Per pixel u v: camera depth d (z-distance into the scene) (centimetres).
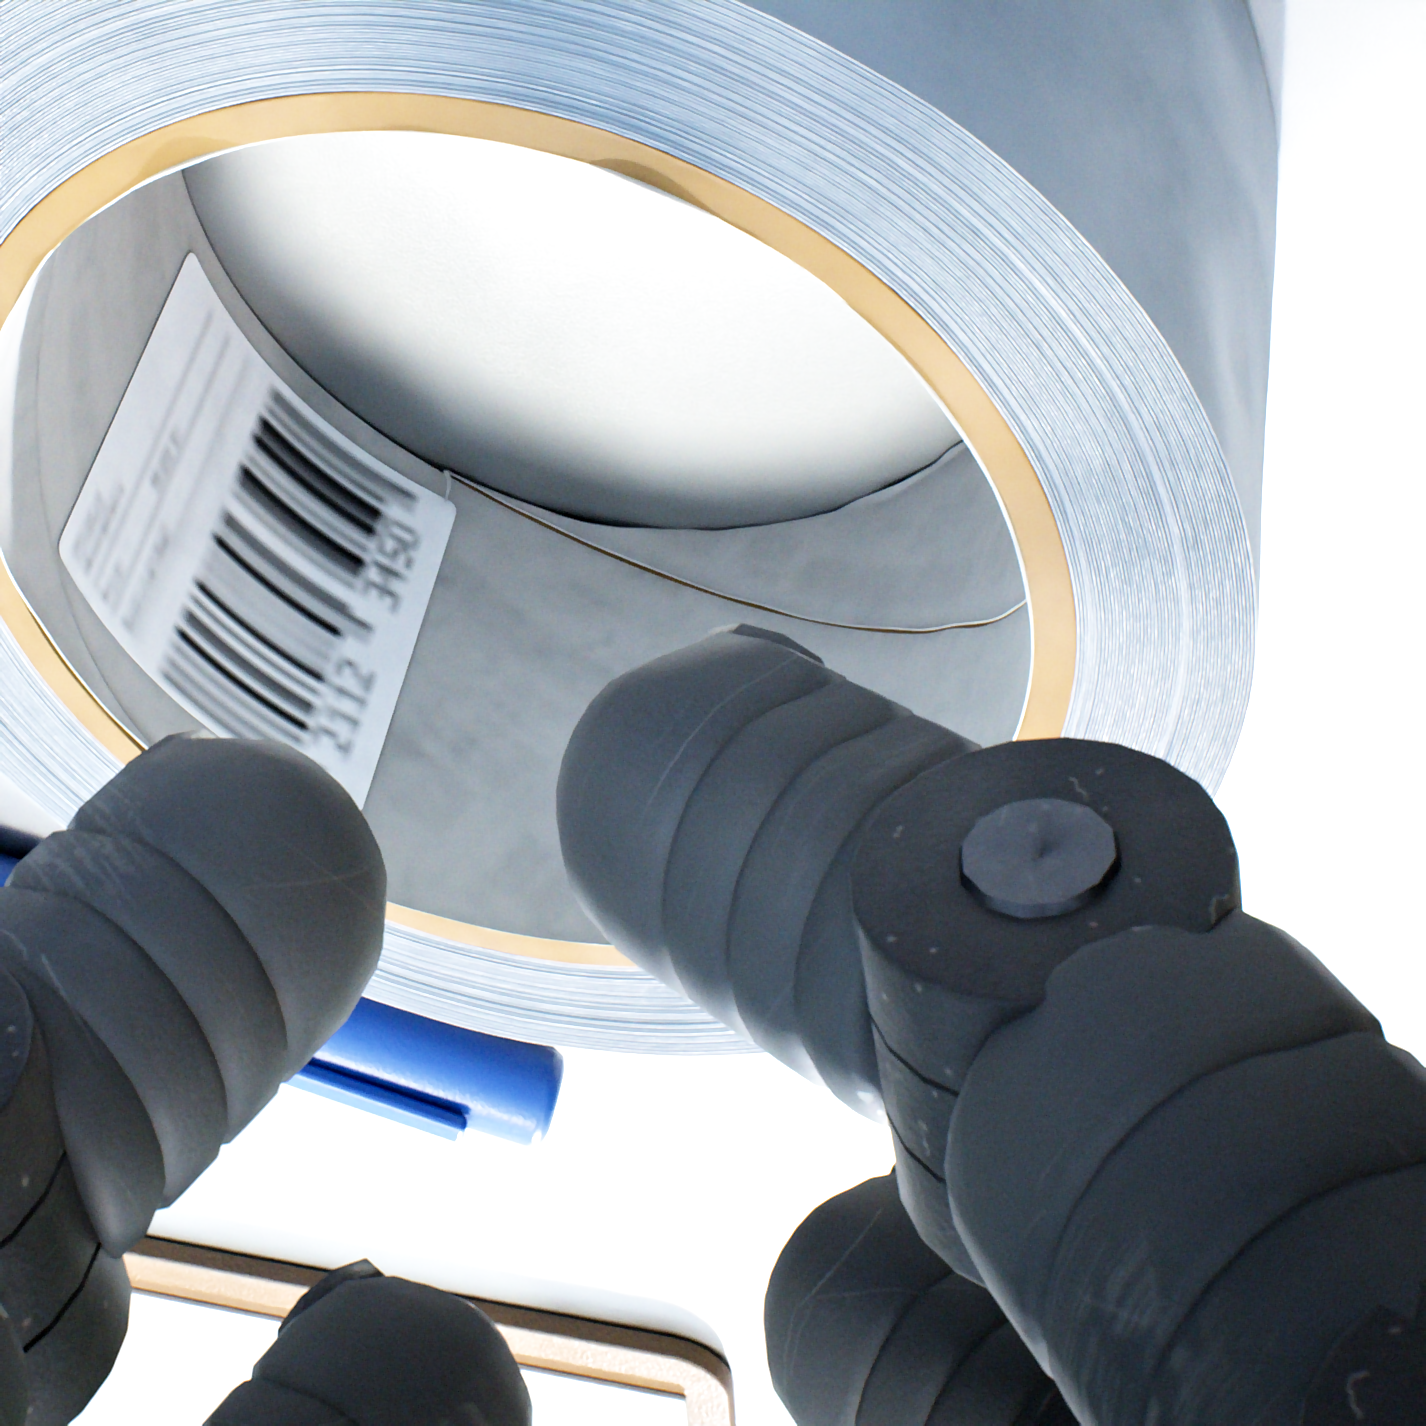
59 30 17.2
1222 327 17.7
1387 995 27.0
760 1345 35.0
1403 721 24.4
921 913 10.9
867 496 24.3
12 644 21.7
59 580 21.7
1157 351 16.5
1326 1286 8.8
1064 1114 10.0
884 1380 13.9
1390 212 20.8
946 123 15.8
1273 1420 8.7
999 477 17.5
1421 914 26.1
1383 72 20.0
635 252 23.2
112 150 17.8
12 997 11.9
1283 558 23.5
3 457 20.7
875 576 23.5
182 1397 39.8
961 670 21.4
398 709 23.8
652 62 16.1
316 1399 14.5
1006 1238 10.1
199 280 24.2
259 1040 12.5
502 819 23.2
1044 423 17.1
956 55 16.1
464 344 24.5
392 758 23.4
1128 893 10.7
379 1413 14.3
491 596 24.8
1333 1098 9.5
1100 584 17.9
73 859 12.7
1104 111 16.9
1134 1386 9.4
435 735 23.7
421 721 23.8
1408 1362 8.5
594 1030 23.0
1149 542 17.6
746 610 24.3
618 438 24.7
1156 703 18.5
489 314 24.1
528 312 24.0
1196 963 10.2
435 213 23.5
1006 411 17.1
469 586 24.8
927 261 16.5
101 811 13.0
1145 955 10.3
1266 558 23.5
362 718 23.6
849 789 11.7
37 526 21.4
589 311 23.8
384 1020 30.9
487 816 23.2
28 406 21.1
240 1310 37.5
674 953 12.3
